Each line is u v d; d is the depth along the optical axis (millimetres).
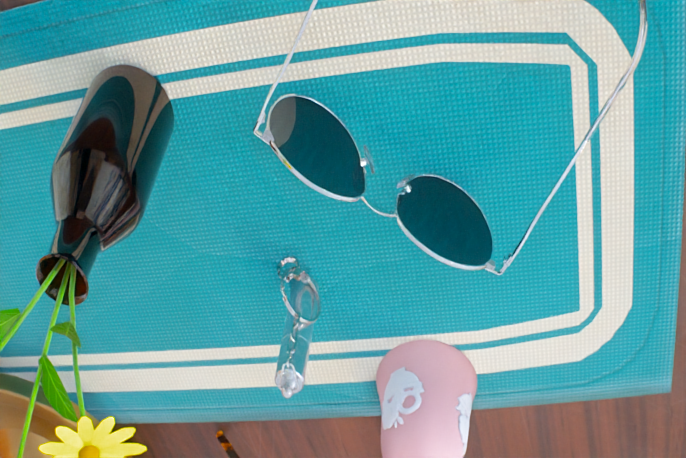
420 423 501
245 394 578
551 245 480
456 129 446
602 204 461
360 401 569
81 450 317
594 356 524
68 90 459
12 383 563
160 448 628
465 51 421
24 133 478
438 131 448
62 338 571
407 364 526
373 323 529
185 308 540
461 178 463
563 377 537
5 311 350
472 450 588
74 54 445
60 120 471
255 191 483
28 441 603
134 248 517
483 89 431
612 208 462
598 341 517
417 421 502
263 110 401
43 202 506
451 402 514
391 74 433
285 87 444
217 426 605
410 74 432
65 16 433
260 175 477
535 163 452
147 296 539
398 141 455
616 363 525
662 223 463
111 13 430
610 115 430
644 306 497
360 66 432
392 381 527
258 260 511
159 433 618
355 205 481
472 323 520
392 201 476
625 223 466
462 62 424
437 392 514
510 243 483
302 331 487
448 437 502
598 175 451
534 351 527
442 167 460
